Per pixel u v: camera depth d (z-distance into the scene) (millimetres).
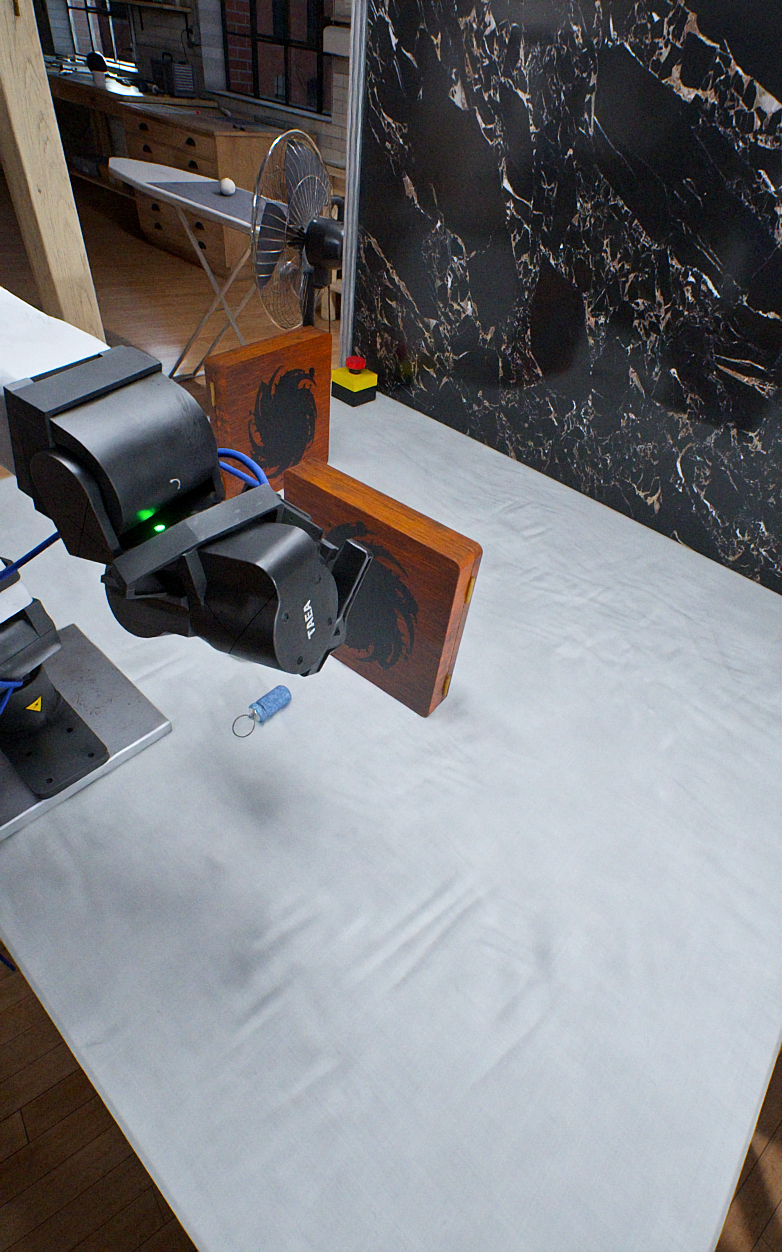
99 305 3717
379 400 1264
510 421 1114
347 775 612
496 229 960
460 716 685
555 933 524
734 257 774
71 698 615
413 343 1174
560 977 498
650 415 940
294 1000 462
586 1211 395
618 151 803
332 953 490
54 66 5177
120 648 694
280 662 288
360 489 588
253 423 847
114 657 683
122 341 3361
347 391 1211
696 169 757
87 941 473
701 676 782
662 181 786
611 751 675
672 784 653
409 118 968
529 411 1078
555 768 650
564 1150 417
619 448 999
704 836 611
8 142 1183
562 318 959
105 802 558
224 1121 405
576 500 1067
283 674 697
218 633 294
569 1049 461
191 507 312
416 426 1197
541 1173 406
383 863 550
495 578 875
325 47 3781
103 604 741
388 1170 398
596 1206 398
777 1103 1147
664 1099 445
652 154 780
